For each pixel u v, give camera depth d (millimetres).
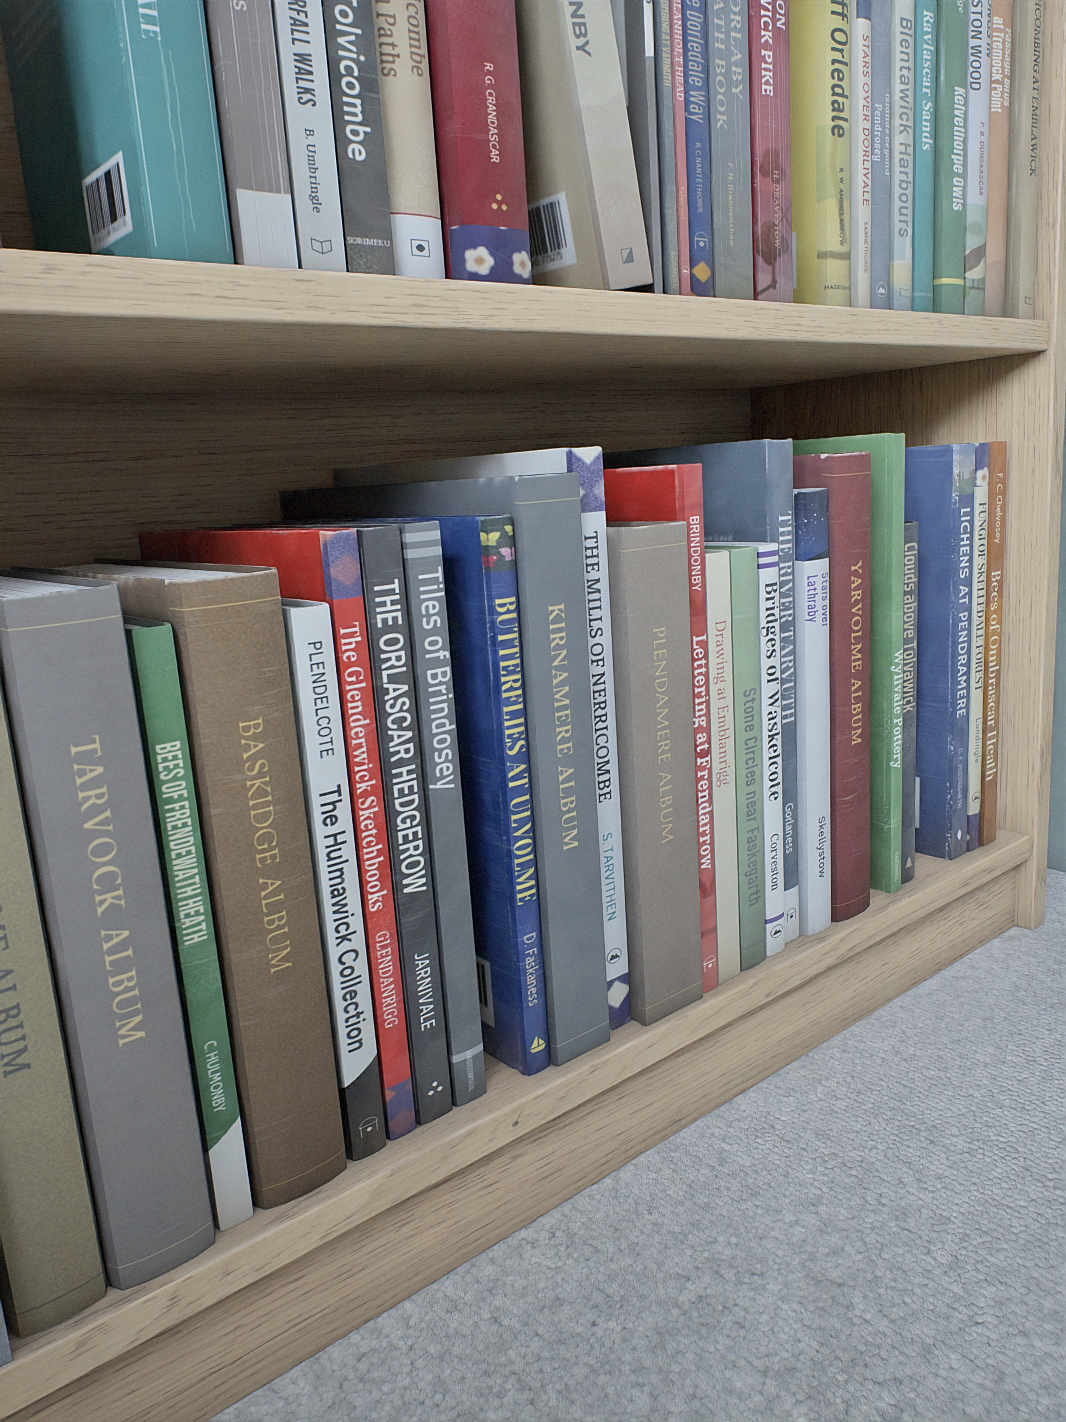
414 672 483
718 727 605
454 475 596
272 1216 459
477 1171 534
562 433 838
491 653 506
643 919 580
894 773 731
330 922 467
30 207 465
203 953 430
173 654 407
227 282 388
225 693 419
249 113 391
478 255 462
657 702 566
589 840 552
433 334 462
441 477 606
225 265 387
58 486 612
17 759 377
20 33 435
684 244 534
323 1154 475
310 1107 467
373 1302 503
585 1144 581
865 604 679
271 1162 460
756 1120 637
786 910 678
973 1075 668
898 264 667
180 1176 428
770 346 608
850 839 701
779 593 634
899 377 856
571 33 474
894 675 716
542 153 508
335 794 460
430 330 449
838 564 658
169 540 573
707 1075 640
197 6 379
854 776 694
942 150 679
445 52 443
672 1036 598
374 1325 501
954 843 800
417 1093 512
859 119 622
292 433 697
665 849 584
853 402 891
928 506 760
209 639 413
